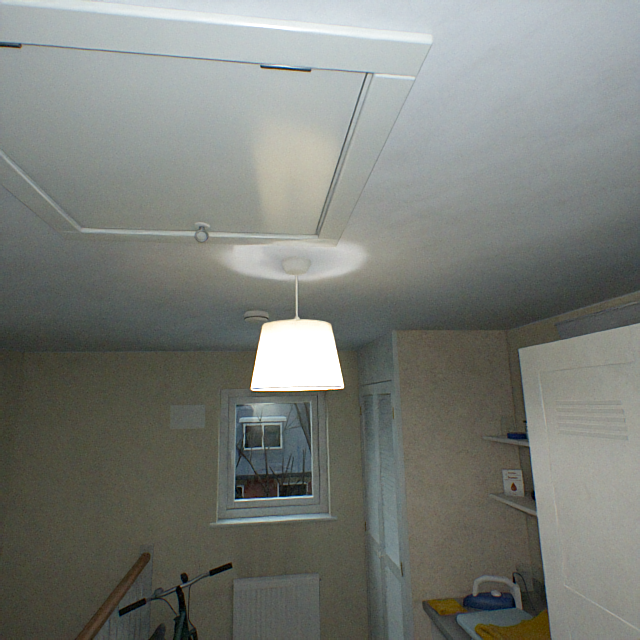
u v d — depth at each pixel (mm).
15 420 2925
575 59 518
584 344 1120
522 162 742
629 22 469
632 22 469
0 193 807
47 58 495
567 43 494
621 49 505
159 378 3116
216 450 3072
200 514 2976
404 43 474
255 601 2841
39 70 512
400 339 2460
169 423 3065
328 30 458
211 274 1337
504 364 2516
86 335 2405
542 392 1294
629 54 513
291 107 587
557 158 732
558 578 1214
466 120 627
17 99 559
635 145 699
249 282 1434
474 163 742
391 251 1169
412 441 2354
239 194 825
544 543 1275
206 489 3013
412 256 1213
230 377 3185
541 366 1292
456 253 1197
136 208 872
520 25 469
